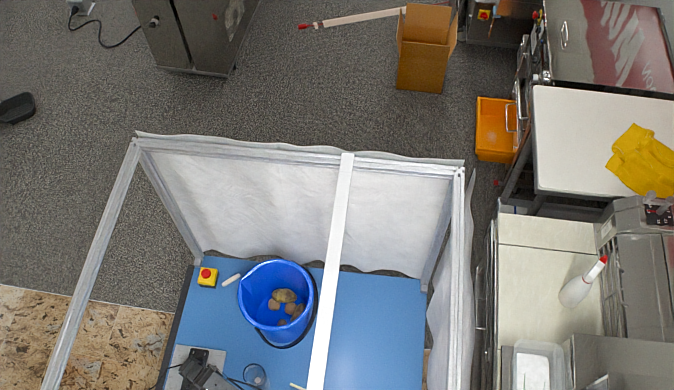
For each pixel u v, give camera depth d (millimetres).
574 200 3259
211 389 1619
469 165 3408
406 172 1543
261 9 4200
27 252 3179
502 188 3317
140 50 4015
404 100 3690
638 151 2109
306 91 3754
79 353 2861
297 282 2110
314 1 4229
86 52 4027
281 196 1833
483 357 2023
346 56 3914
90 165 3491
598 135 2202
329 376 2057
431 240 1954
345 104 3685
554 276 1959
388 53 3918
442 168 1526
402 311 2181
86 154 3537
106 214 1479
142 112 3704
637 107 2273
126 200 3347
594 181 2090
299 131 3580
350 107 3671
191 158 1714
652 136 2154
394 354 2093
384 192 1750
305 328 2105
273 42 4008
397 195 1739
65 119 3697
